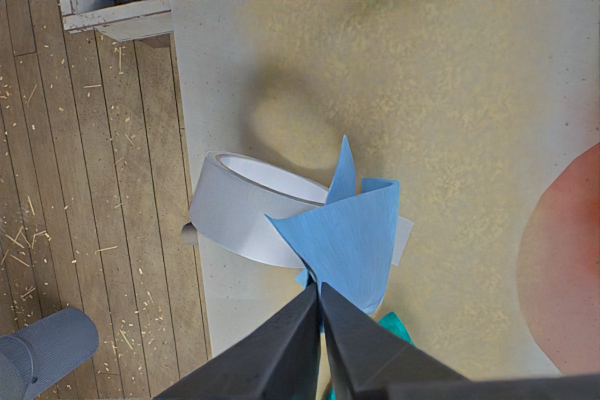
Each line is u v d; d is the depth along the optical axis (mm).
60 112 1341
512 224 200
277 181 220
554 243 198
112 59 1246
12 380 1166
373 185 201
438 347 224
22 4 1297
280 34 214
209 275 258
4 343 1206
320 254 112
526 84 187
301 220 117
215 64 228
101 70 1264
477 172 200
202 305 1337
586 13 176
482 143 197
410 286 221
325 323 74
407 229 215
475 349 218
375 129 210
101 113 1298
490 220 203
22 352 1205
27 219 1477
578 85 182
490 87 191
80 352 1402
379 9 198
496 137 195
